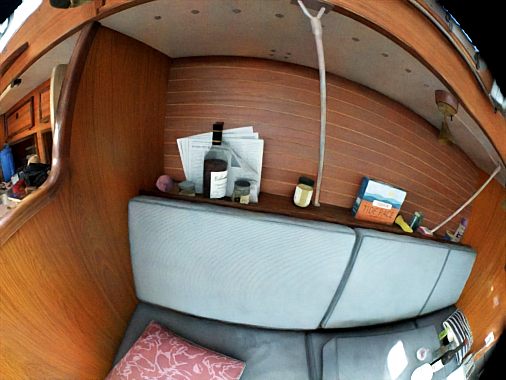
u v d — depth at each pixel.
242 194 0.720
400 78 0.308
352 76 0.527
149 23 0.275
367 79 0.482
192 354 0.478
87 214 0.396
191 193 0.727
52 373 0.167
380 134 0.643
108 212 0.492
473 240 0.466
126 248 0.616
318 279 0.550
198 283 0.608
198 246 0.571
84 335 0.341
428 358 0.265
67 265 0.321
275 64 0.610
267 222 0.535
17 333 0.120
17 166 0.726
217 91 0.696
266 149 0.774
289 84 0.641
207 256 0.577
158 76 0.597
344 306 0.572
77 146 0.318
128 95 0.458
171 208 0.562
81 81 0.254
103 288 0.469
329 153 0.733
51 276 0.263
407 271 0.500
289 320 0.605
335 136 0.698
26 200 0.195
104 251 0.481
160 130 0.759
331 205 0.813
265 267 0.558
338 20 0.188
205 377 0.409
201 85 0.690
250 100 0.696
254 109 0.710
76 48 0.189
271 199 0.798
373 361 0.367
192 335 0.591
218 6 0.227
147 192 0.664
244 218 0.543
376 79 0.434
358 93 0.591
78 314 0.337
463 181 0.499
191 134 0.789
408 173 0.660
